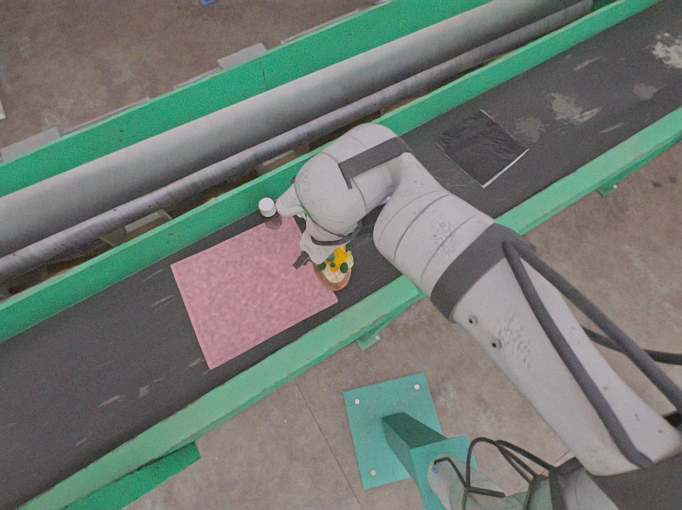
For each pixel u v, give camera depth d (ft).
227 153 2.808
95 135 2.313
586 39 2.966
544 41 2.622
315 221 0.959
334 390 4.580
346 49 2.863
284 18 7.040
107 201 2.572
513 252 0.590
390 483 4.216
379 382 4.619
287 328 2.121
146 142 2.560
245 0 7.219
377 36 2.926
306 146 3.637
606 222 5.479
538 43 2.603
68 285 2.003
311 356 1.827
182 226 2.118
